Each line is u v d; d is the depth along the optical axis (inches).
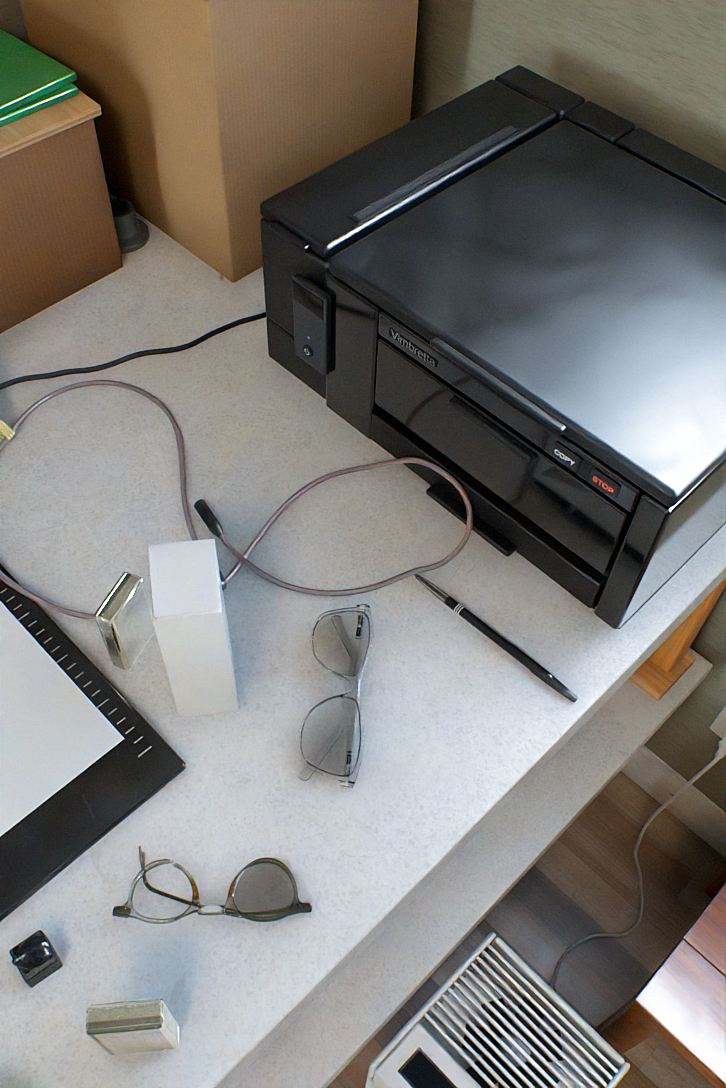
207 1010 23.39
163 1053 22.82
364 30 35.37
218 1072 22.62
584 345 27.43
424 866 25.56
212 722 27.77
